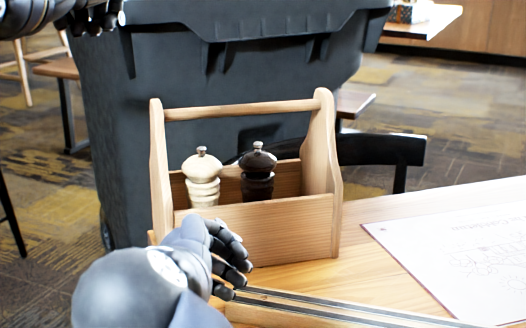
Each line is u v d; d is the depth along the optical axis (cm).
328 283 85.1
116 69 150.1
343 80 172.6
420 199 110.4
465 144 352.9
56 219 261.0
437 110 412.8
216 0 140.6
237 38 146.2
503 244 95.4
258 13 146.7
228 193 97.9
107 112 167.2
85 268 225.9
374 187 296.0
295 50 160.9
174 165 161.6
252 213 84.6
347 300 81.4
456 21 533.5
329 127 87.7
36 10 46.2
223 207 83.2
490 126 383.4
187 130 156.1
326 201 87.3
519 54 521.6
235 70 154.8
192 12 138.9
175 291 37.5
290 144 136.4
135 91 147.9
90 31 59.0
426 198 110.8
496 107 421.2
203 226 52.8
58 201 276.9
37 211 267.6
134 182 167.8
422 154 140.1
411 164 141.5
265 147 132.4
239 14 144.5
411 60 551.0
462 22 531.8
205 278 44.4
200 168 84.2
